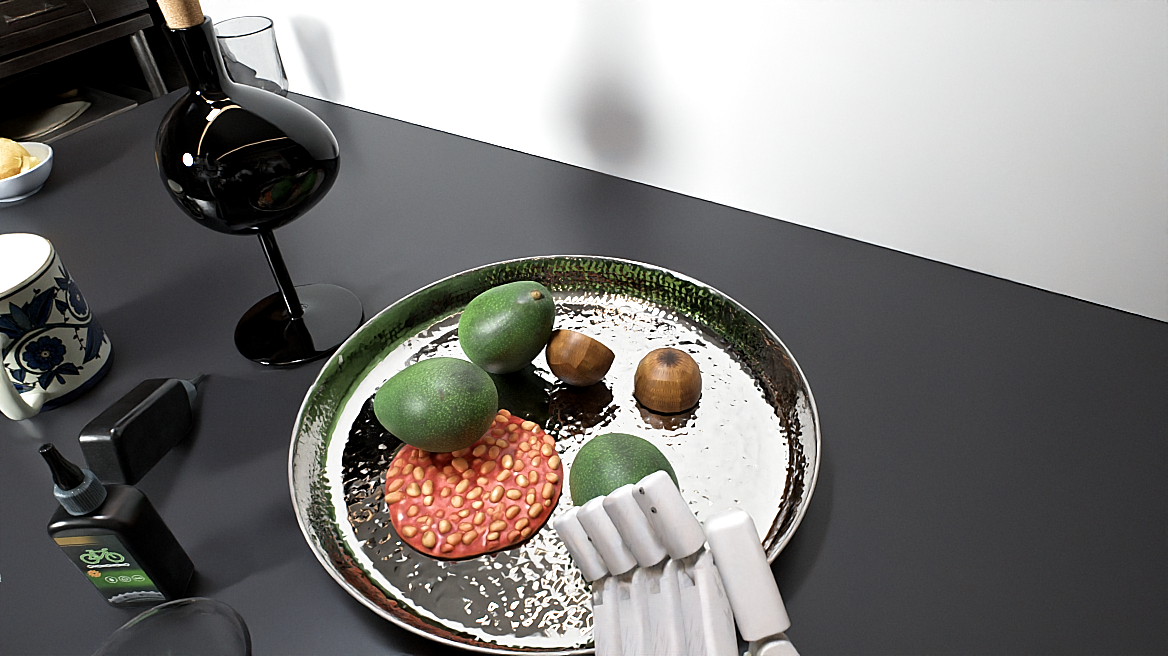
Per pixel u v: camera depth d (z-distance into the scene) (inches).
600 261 26.67
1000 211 26.12
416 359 24.93
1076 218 24.93
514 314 21.80
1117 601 17.69
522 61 33.29
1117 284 25.46
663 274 25.98
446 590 18.36
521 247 30.12
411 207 32.82
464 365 20.00
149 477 21.57
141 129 40.12
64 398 23.81
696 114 30.24
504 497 20.03
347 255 30.09
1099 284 25.78
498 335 22.08
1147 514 19.51
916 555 18.83
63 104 75.32
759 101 28.48
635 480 17.66
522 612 17.85
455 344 25.47
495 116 36.09
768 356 23.24
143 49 72.53
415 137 38.19
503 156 36.25
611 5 29.39
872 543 19.14
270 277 29.08
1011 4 22.36
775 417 22.28
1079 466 20.80
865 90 26.14
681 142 31.40
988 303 26.44
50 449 15.09
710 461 21.20
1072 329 25.23
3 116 74.80
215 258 30.24
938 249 28.16
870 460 21.21
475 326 22.40
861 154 27.58
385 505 20.39
